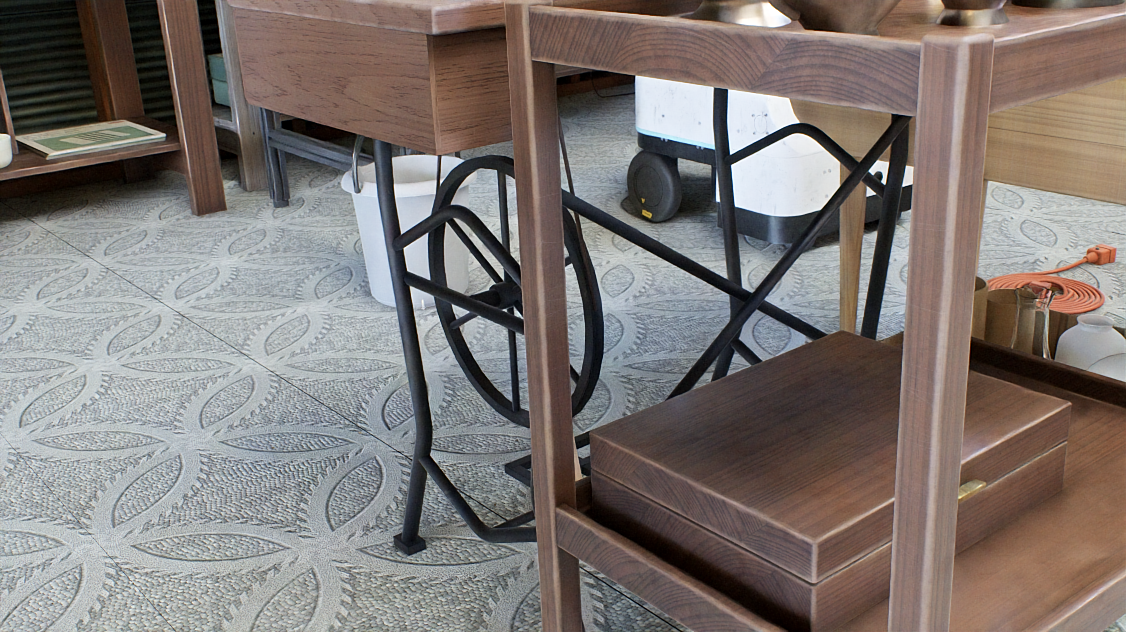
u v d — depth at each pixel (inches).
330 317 99.88
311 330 97.21
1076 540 44.26
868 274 104.09
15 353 95.30
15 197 143.19
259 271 112.41
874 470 41.98
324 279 109.35
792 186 105.36
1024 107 63.49
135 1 149.93
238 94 137.44
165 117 155.85
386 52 43.34
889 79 29.11
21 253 121.23
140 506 71.03
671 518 43.17
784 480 41.58
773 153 104.80
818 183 106.77
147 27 151.73
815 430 45.08
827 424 45.51
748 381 49.54
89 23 143.73
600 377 85.76
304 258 115.63
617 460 44.83
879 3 34.11
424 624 58.62
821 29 35.05
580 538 45.06
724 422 46.04
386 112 44.42
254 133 139.76
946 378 30.09
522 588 61.14
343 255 116.00
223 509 70.22
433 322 97.71
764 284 55.79
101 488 73.38
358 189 96.95
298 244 120.13
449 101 42.23
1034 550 43.74
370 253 100.65
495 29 42.69
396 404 82.95
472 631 57.90
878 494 40.41
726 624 39.45
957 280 29.30
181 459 76.54
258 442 78.33
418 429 60.25
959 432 31.11
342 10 44.74
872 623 40.01
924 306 29.79
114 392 87.12
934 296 29.48
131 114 145.50
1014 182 65.04
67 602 61.93
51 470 75.96
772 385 49.06
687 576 41.07
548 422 44.62
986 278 101.79
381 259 99.95
